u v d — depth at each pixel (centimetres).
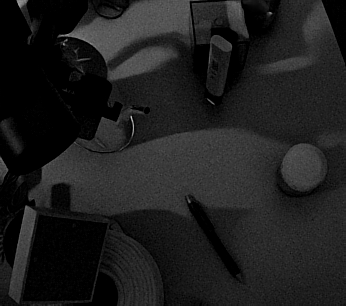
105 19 70.2
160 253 58.8
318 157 56.0
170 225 59.9
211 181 61.7
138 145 63.5
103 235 48.9
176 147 63.3
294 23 69.5
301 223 59.6
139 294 51.8
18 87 28.3
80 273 47.1
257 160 62.5
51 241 43.7
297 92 65.7
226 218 60.1
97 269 48.9
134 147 63.4
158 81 66.5
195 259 58.5
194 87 66.1
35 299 43.0
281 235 59.2
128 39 68.9
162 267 58.2
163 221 60.1
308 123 64.1
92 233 47.6
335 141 63.2
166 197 61.1
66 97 41.1
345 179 61.4
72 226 45.5
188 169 62.3
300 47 68.1
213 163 62.5
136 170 62.4
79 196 61.4
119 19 70.2
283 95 65.6
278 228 59.5
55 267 44.5
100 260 49.1
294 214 60.0
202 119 64.6
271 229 59.5
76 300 47.2
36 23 38.6
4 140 29.0
